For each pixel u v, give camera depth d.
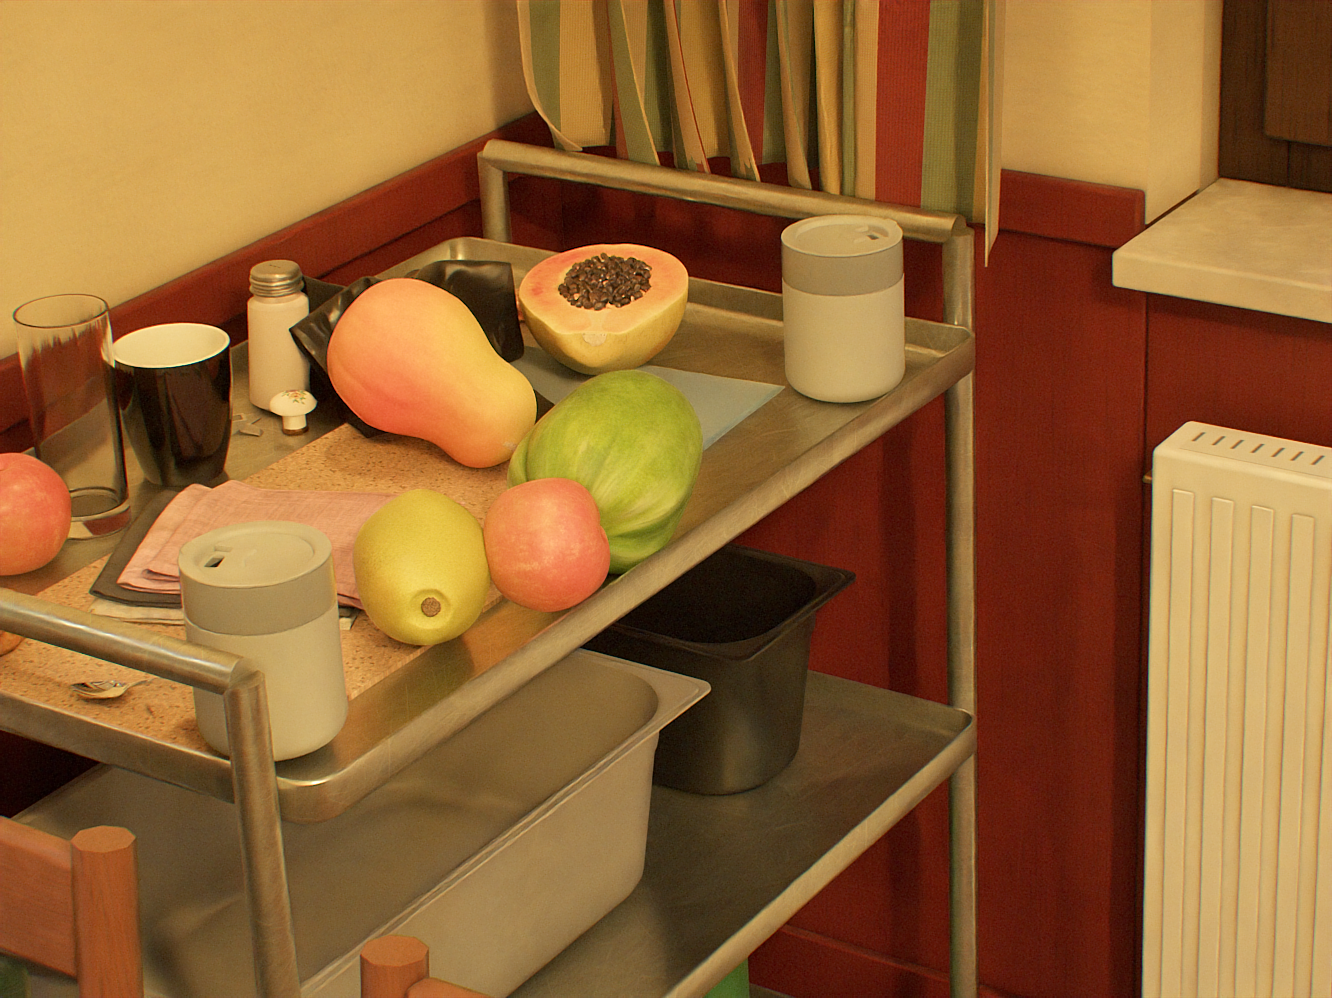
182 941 2.267
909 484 2.715
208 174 2.401
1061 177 2.514
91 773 2.204
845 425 2.191
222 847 2.317
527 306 2.317
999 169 2.319
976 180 2.356
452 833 2.391
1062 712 2.714
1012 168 2.537
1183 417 2.534
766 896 2.293
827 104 2.378
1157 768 2.537
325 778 1.757
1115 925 2.769
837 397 2.282
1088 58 2.460
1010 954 2.850
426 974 1.516
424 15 2.590
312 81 2.484
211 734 1.818
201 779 1.797
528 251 2.563
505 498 1.933
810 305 2.259
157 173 2.351
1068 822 2.756
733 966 2.205
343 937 2.261
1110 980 2.796
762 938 2.234
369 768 1.786
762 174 2.659
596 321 2.284
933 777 2.422
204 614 1.780
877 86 2.336
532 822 2.111
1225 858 2.532
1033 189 2.514
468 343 2.164
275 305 2.294
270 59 2.436
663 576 2.020
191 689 1.912
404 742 1.811
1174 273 2.408
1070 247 2.534
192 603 1.785
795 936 2.976
